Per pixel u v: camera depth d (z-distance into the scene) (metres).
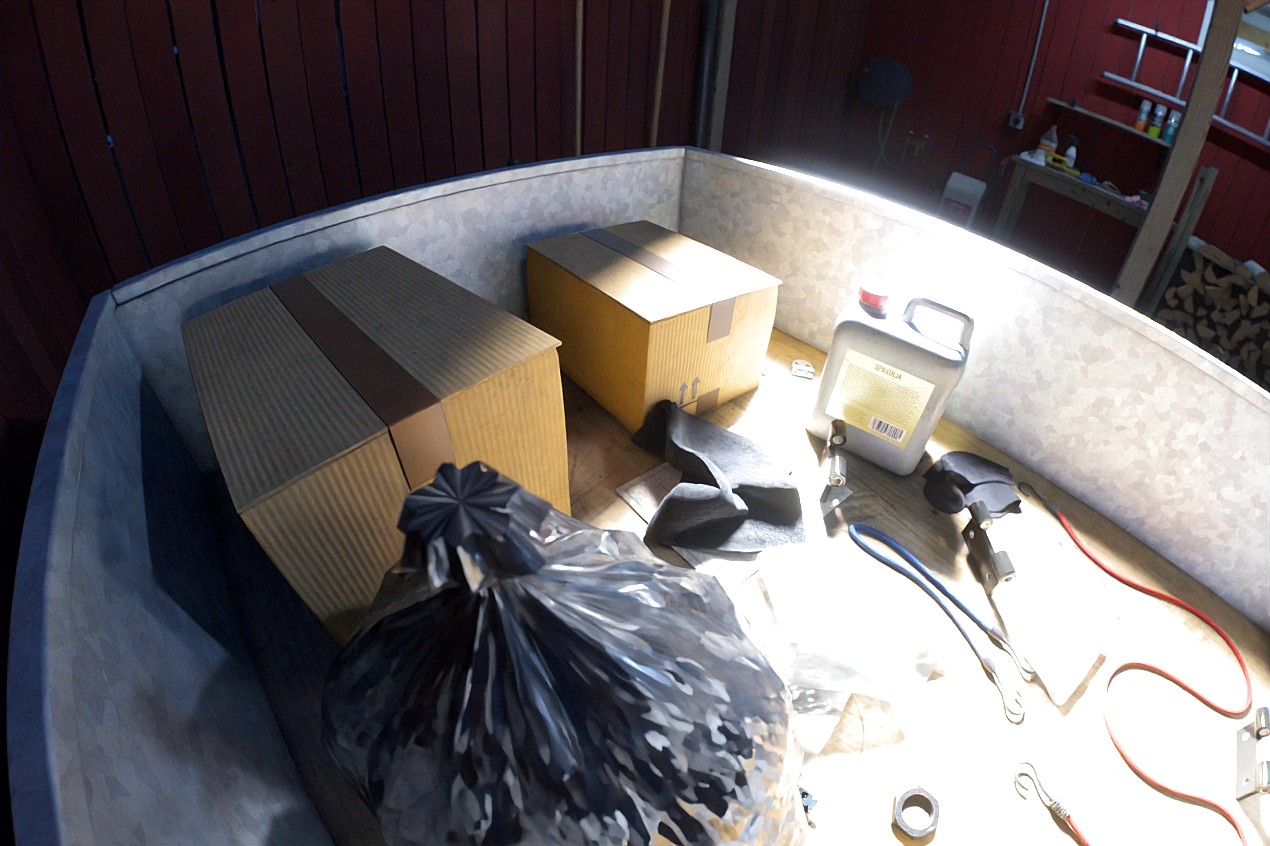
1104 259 2.356
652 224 0.912
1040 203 2.526
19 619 0.134
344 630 0.404
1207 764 0.326
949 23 2.352
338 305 0.500
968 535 0.609
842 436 0.680
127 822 0.123
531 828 0.173
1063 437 0.674
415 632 0.200
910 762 0.399
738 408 0.817
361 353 0.425
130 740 0.164
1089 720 0.406
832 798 0.379
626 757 0.187
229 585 0.498
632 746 0.187
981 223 2.672
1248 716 0.354
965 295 0.717
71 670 0.141
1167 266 1.856
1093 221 2.314
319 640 0.467
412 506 0.171
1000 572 0.512
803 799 0.371
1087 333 0.587
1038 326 0.644
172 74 0.842
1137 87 1.691
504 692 0.182
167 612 0.295
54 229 0.796
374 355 0.423
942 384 0.597
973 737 0.412
